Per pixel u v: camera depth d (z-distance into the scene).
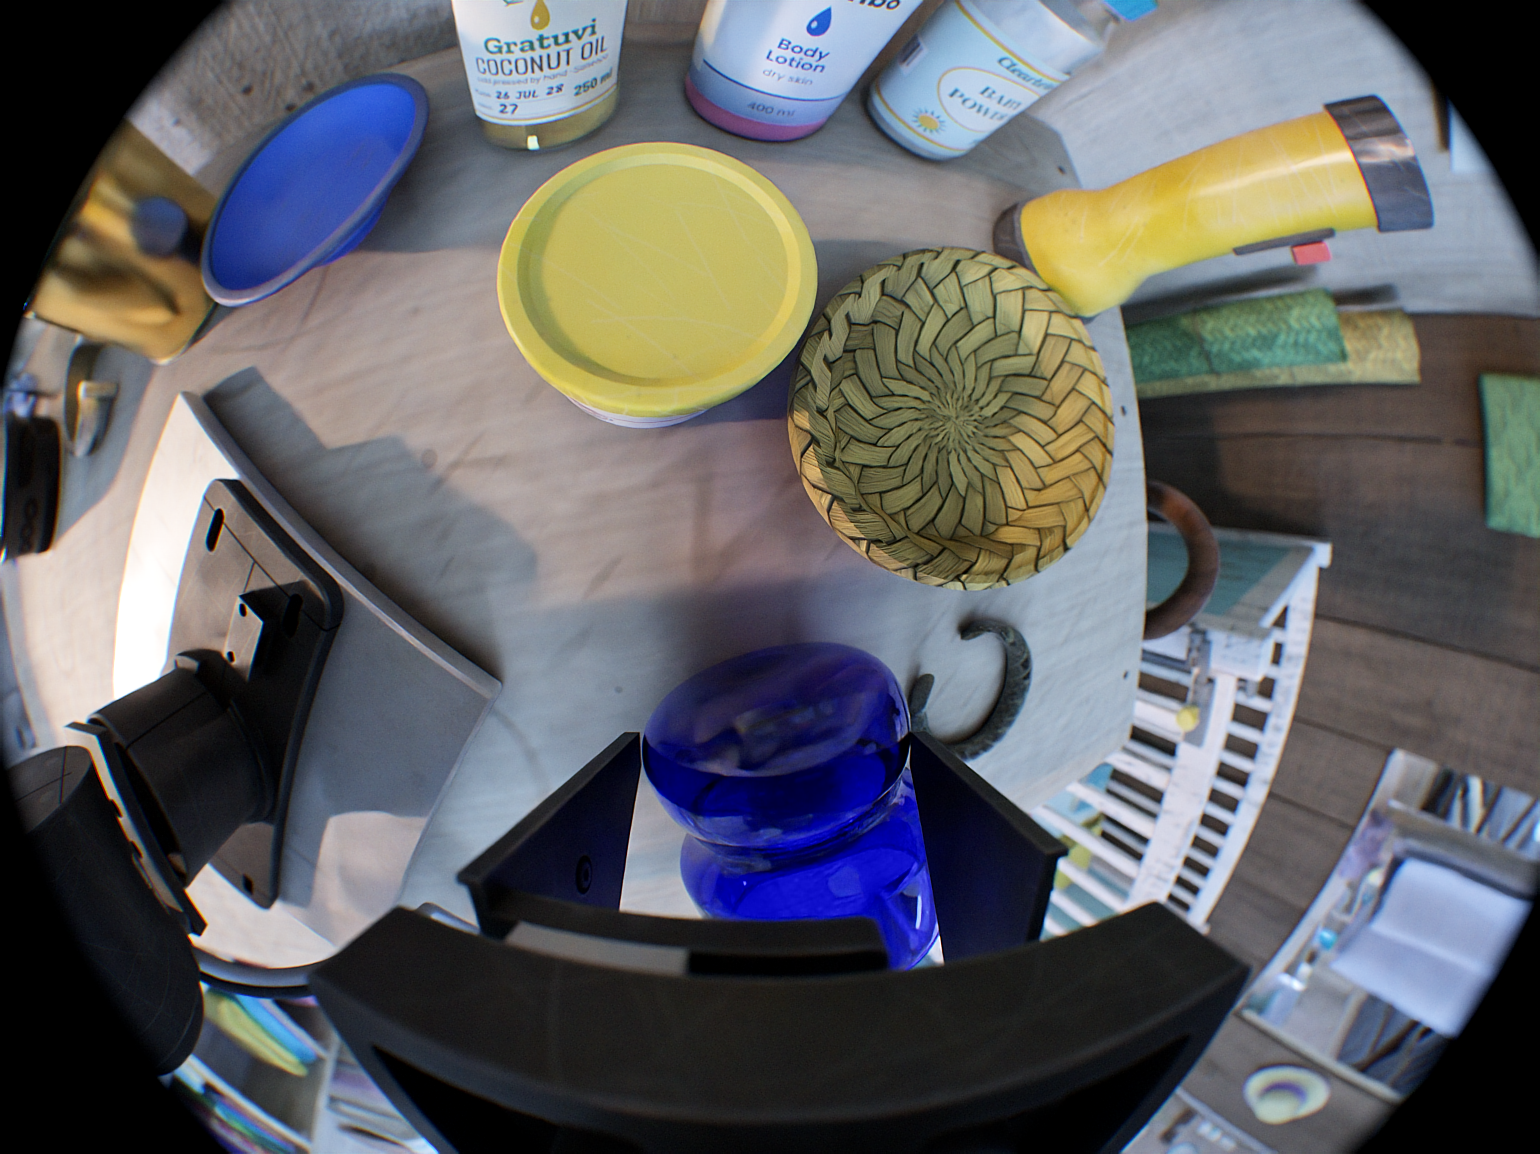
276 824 0.082
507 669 0.136
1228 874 0.637
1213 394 0.663
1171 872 0.355
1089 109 0.164
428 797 0.116
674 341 0.097
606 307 0.090
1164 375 0.526
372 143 0.070
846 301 0.124
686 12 0.105
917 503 0.173
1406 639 0.308
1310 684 0.527
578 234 0.084
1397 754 0.302
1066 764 0.251
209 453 0.069
